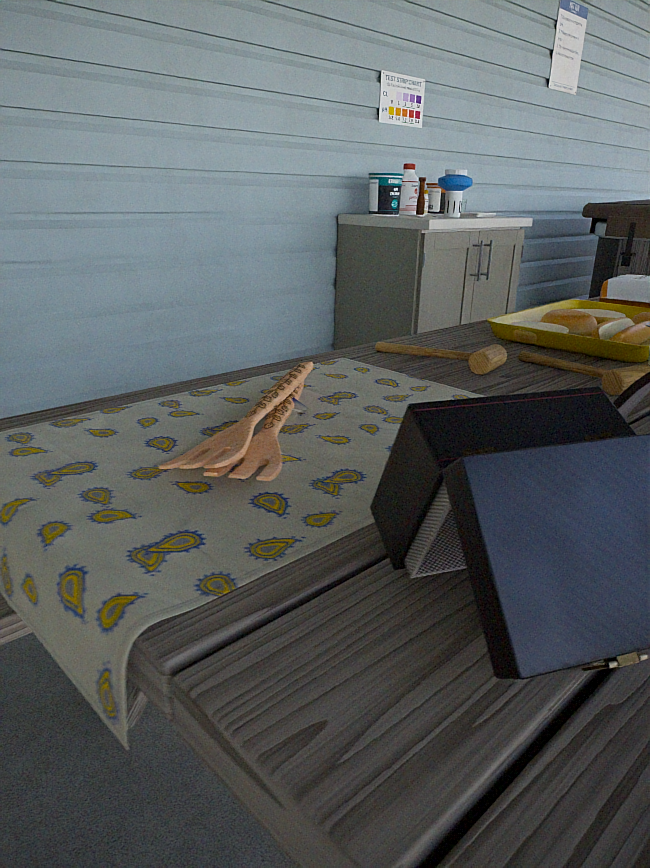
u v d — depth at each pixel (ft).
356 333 8.319
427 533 1.170
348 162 7.983
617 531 1.007
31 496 1.563
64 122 5.615
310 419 2.165
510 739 0.913
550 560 0.959
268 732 0.915
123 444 1.920
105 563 1.296
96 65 5.679
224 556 1.345
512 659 0.898
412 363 2.933
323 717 0.943
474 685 1.012
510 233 8.458
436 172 9.200
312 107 7.409
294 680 1.013
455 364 2.934
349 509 1.559
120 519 1.484
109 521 1.475
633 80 12.662
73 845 3.297
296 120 7.265
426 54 8.450
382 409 2.288
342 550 1.385
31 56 5.309
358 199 8.275
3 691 4.287
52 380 6.127
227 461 1.675
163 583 1.245
